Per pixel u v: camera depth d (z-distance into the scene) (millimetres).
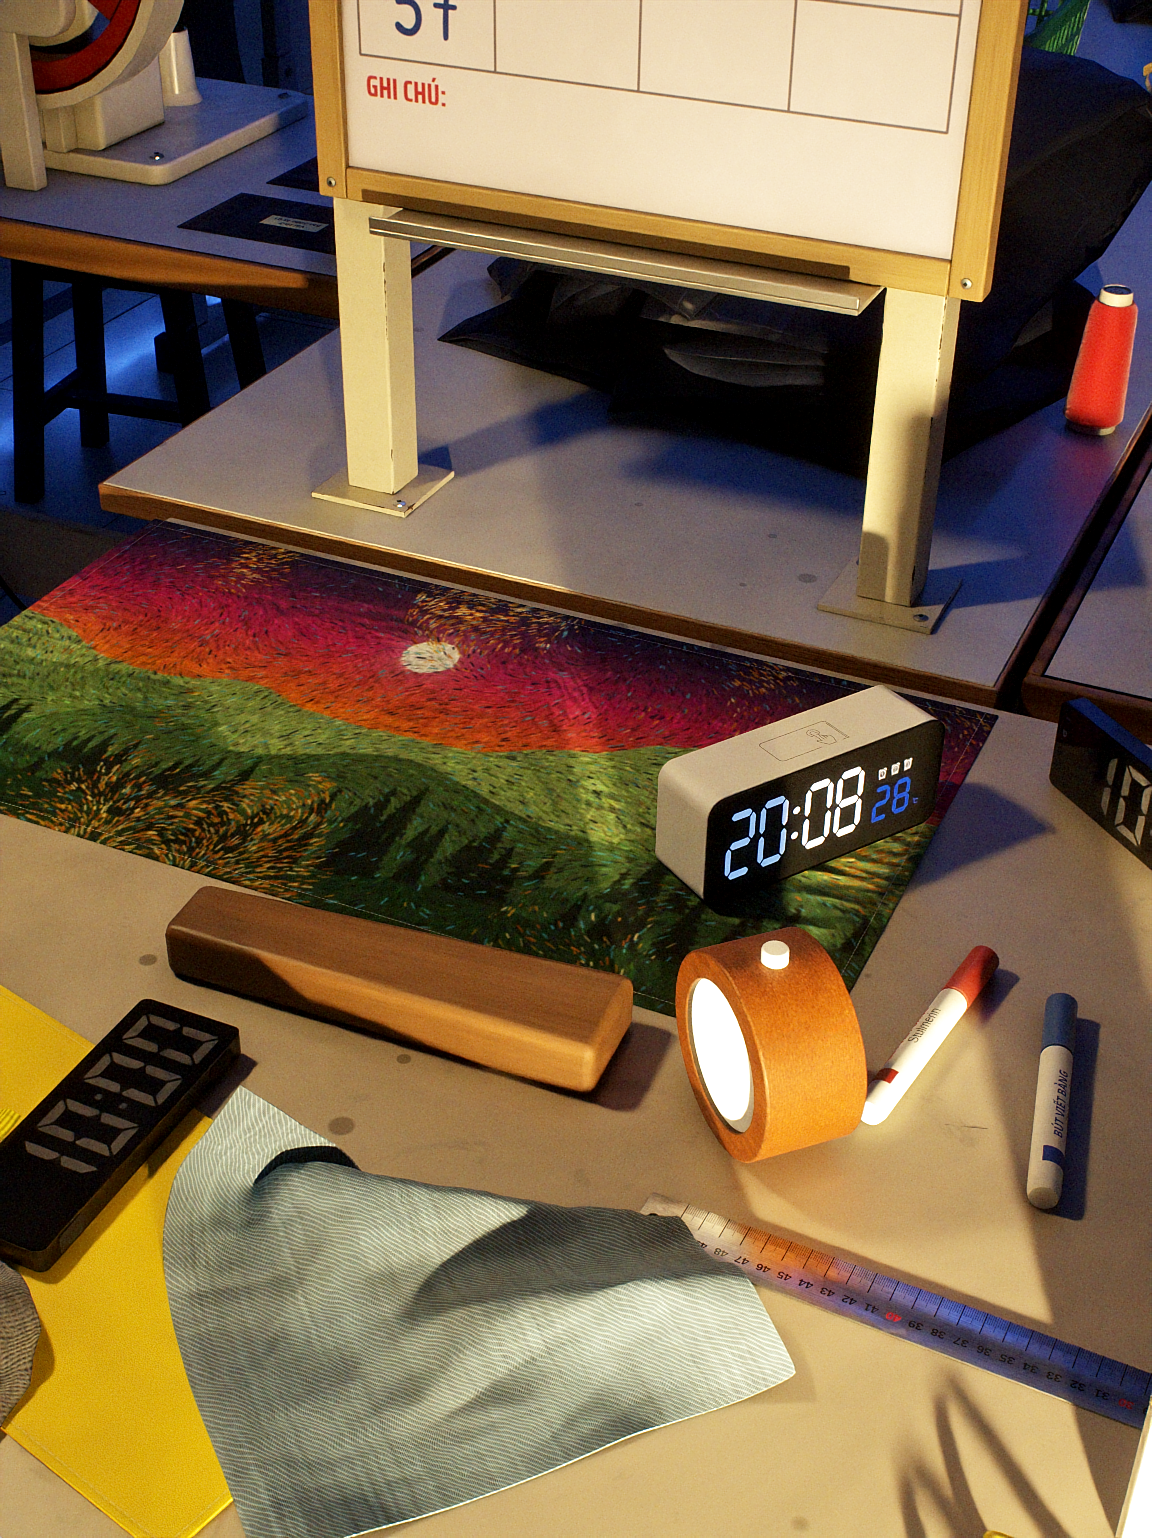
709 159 1264
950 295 1236
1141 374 1743
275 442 1610
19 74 2058
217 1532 778
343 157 1367
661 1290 852
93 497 3221
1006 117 1170
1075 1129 967
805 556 1456
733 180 1264
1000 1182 937
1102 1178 940
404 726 1259
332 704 1279
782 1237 907
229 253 1974
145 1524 778
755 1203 925
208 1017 1029
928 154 1204
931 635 1362
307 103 2364
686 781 1086
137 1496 788
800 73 1212
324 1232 885
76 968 1060
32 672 1309
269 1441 806
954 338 1306
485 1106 976
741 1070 920
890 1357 852
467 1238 891
